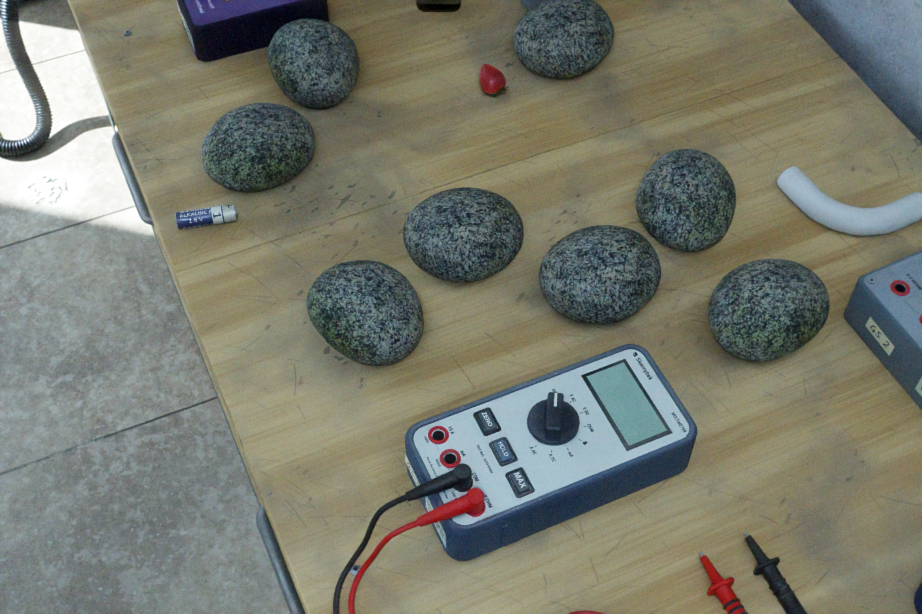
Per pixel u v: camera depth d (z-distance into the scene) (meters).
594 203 1.020
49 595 1.715
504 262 0.944
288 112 1.010
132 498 1.810
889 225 0.988
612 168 1.045
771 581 0.805
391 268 0.916
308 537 0.832
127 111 1.083
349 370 0.916
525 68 1.121
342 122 1.076
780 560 0.824
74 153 2.241
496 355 0.925
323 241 0.992
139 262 2.085
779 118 1.084
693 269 0.978
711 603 0.805
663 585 0.812
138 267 2.078
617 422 0.837
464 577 0.815
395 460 0.869
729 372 0.917
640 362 0.868
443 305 0.954
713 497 0.853
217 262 0.978
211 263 0.978
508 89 1.104
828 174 1.043
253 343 0.930
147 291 2.047
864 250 0.991
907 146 1.064
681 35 1.151
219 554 1.756
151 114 1.081
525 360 0.922
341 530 0.835
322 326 0.893
